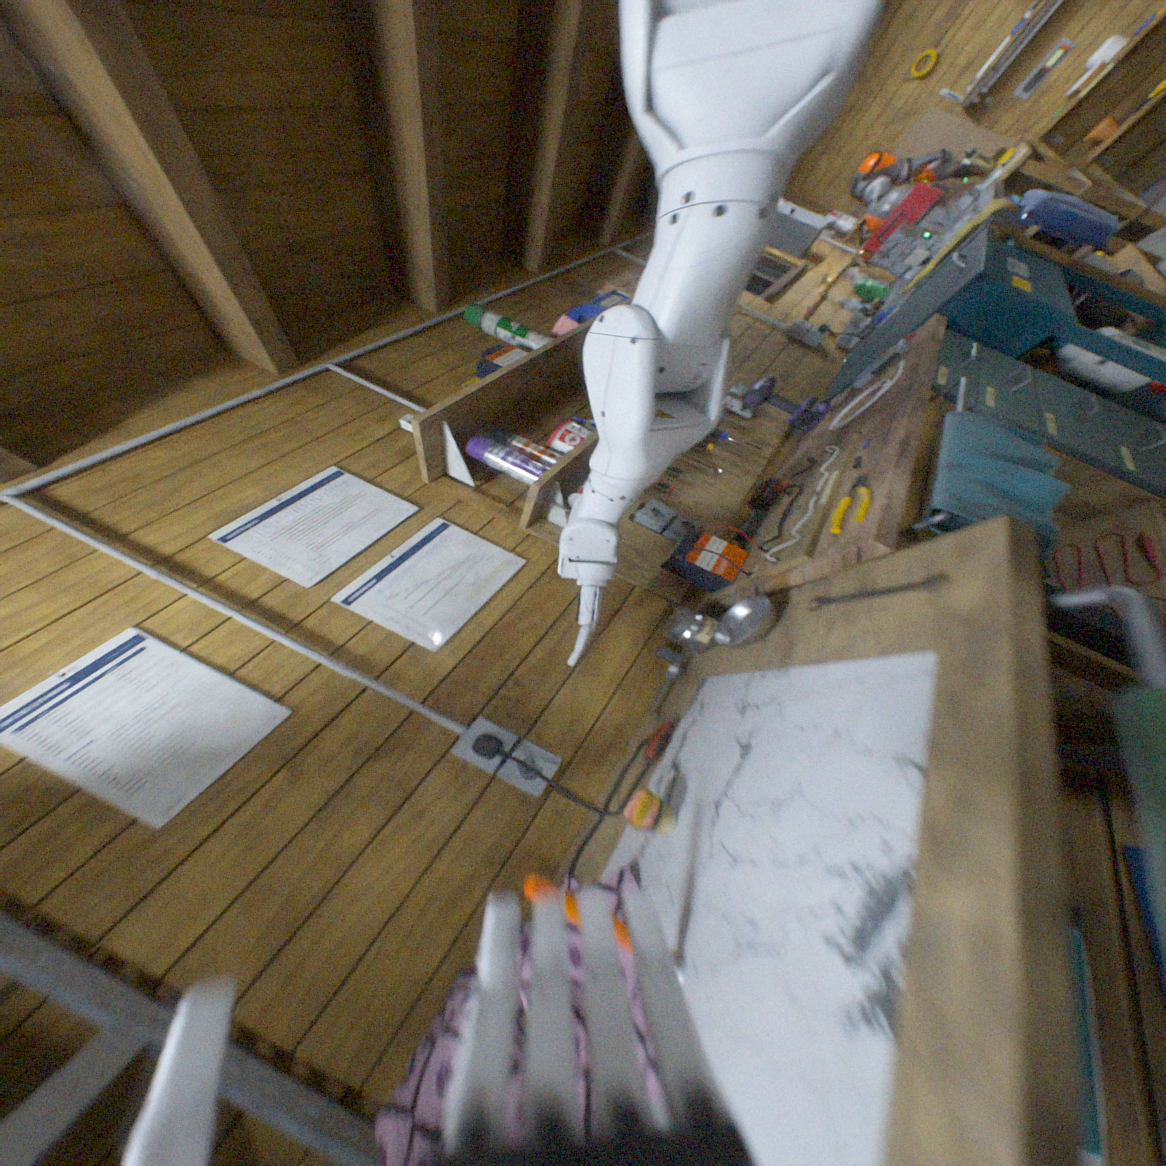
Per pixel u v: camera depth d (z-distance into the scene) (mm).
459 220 1265
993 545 350
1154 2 1947
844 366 1468
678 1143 87
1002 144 2456
